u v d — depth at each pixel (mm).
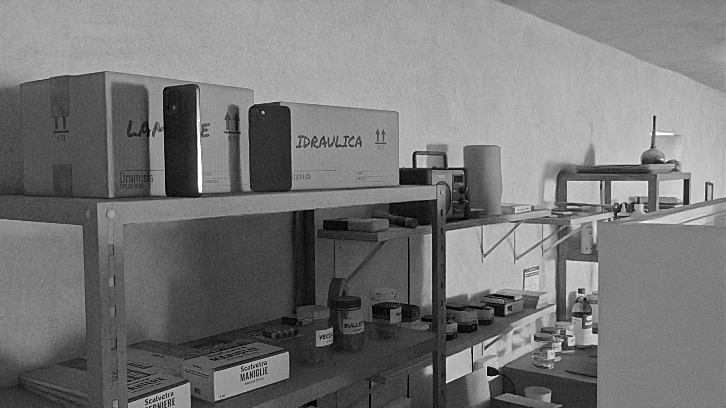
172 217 949
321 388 1209
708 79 5161
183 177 1001
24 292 1222
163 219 937
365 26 1978
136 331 1407
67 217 904
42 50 1236
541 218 2632
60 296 1276
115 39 1350
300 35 1769
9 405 1095
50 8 1246
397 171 1480
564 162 3217
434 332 1549
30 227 1228
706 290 1037
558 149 3159
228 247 1596
